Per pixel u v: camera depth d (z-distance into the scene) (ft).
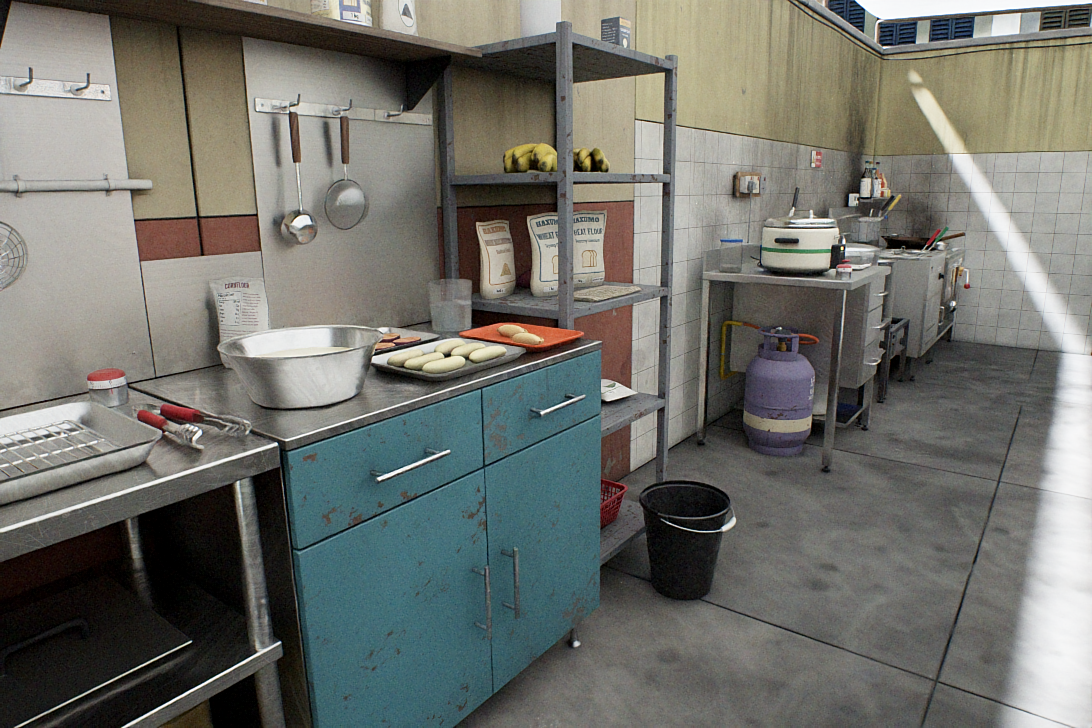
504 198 7.322
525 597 5.317
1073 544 7.929
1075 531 8.231
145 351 4.638
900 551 7.892
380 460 3.997
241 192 5.047
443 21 6.346
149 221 4.572
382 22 5.387
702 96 10.574
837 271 9.667
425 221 6.474
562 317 5.996
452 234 6.629
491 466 4.795
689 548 6.797
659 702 5.613
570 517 5.675
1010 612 6.679
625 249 9.364
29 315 4.073
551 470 5.374
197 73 4.681
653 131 9.554
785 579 7.378
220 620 3.879
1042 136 16.745
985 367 15.975
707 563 6.924
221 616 3.916
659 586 7.124
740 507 9.092
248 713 4.418
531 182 5.940
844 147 16.745
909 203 18.823
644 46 9.100
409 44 5.287
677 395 11.188
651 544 7.051
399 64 5.999
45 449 3.136
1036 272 17.361
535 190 7.709
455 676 4.774
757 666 6.020
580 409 5.586
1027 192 17.157
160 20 4.353
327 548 3.775
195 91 4.688
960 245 18.288
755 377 10.694
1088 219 16.500
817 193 15.575
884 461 10.534
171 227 4.685
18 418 3.493
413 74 6.008
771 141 13.012
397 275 6.293
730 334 12.597
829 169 16.070
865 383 11.744
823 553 7.892
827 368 11.066
